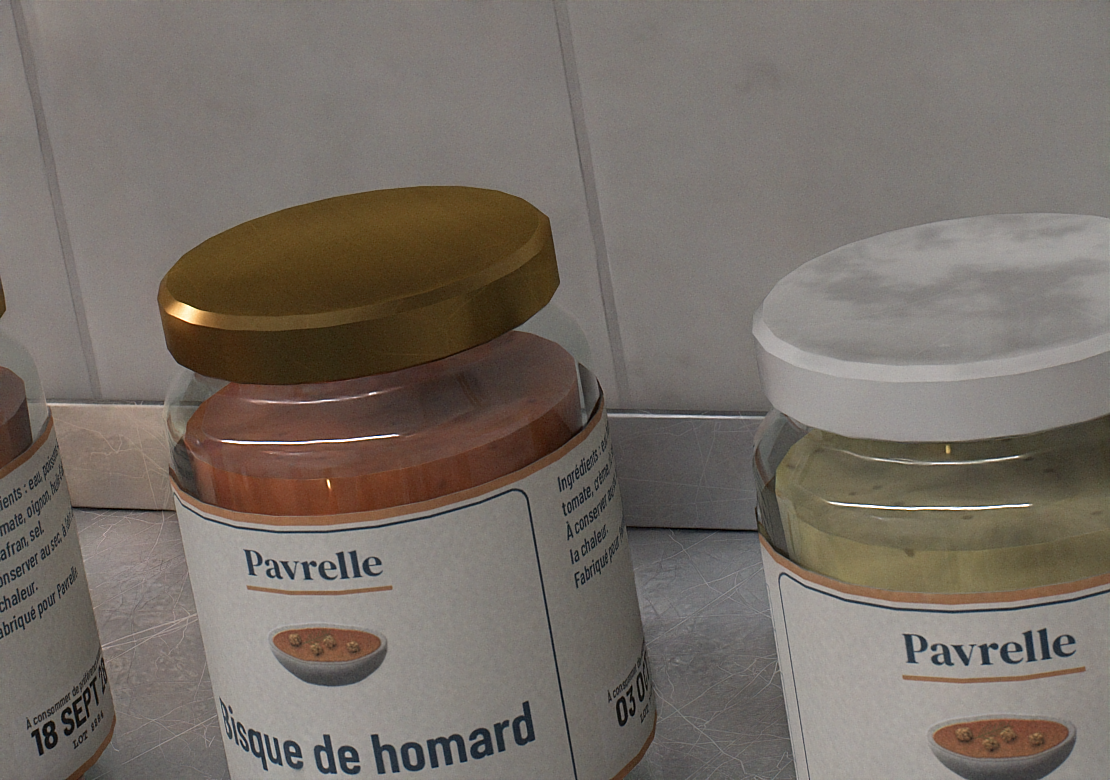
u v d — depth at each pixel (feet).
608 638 2.043
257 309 1.972
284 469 1.993
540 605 1.993
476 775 1.992
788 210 2.459
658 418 2.544
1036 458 1.830
